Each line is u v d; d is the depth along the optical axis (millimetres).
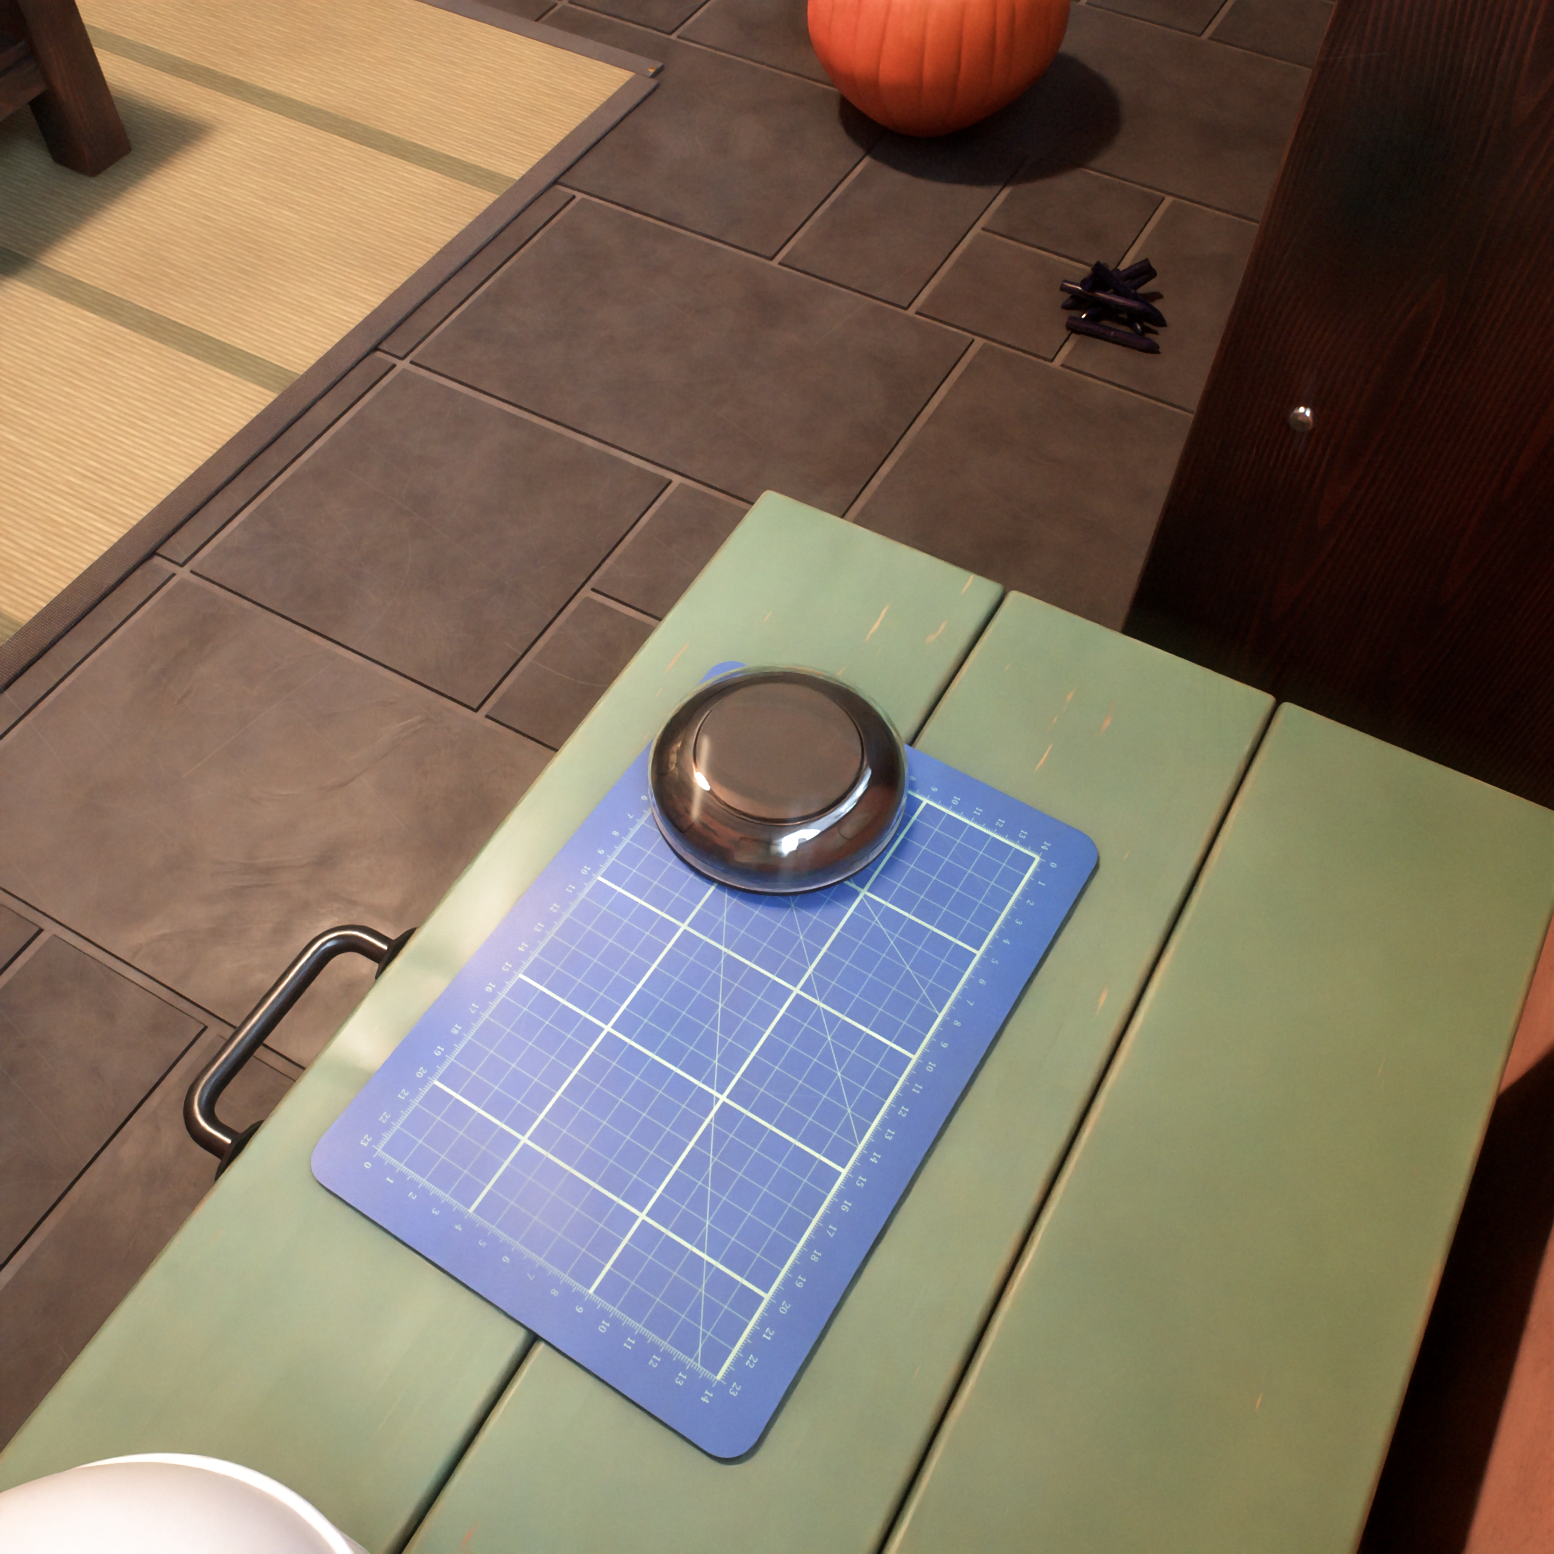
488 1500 450
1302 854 580
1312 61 1645
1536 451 657
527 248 1462
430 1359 473
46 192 1501
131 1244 907
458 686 1150
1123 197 1504
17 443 1296
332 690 1148
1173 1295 485
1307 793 596
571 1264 487
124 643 1175
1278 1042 535
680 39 1675
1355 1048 534
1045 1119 518
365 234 1462
